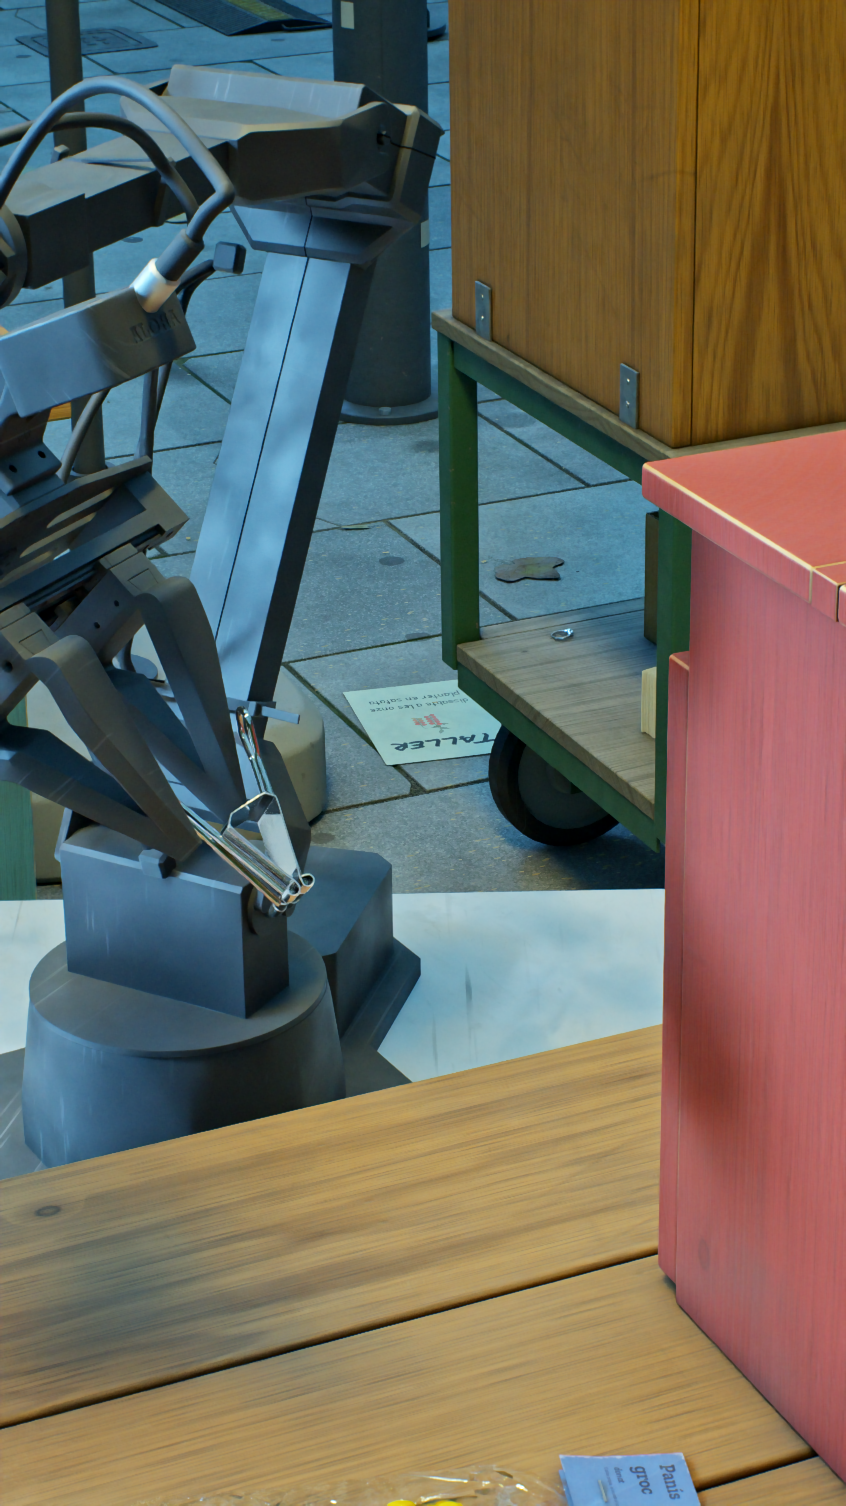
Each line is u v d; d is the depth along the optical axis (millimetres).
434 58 6801
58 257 1107
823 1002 959
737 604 964
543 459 4354
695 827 1017
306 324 1294
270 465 1292
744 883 993
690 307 2589
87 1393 1055
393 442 4430
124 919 1295
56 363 944
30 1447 1029
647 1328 1085
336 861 1478
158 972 1297
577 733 2922
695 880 1024
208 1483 1010
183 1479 1012
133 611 1019
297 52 6878
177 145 1186
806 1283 1003
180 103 1224
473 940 1521
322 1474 1013
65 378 944
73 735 3199
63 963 1329
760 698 961
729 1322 1060
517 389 2890
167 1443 1029
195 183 1178
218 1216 1154
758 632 955
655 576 3088
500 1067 1250
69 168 1158
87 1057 1271
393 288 4455
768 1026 995
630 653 3097
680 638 2687
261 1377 1062
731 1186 1040
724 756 990
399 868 3192
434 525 4116
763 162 2567
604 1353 1072
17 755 987
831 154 2590
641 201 2603
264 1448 1026
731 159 2554
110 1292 1110
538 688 3021
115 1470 1017
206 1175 1180
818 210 2605
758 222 2586
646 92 2561
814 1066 971
